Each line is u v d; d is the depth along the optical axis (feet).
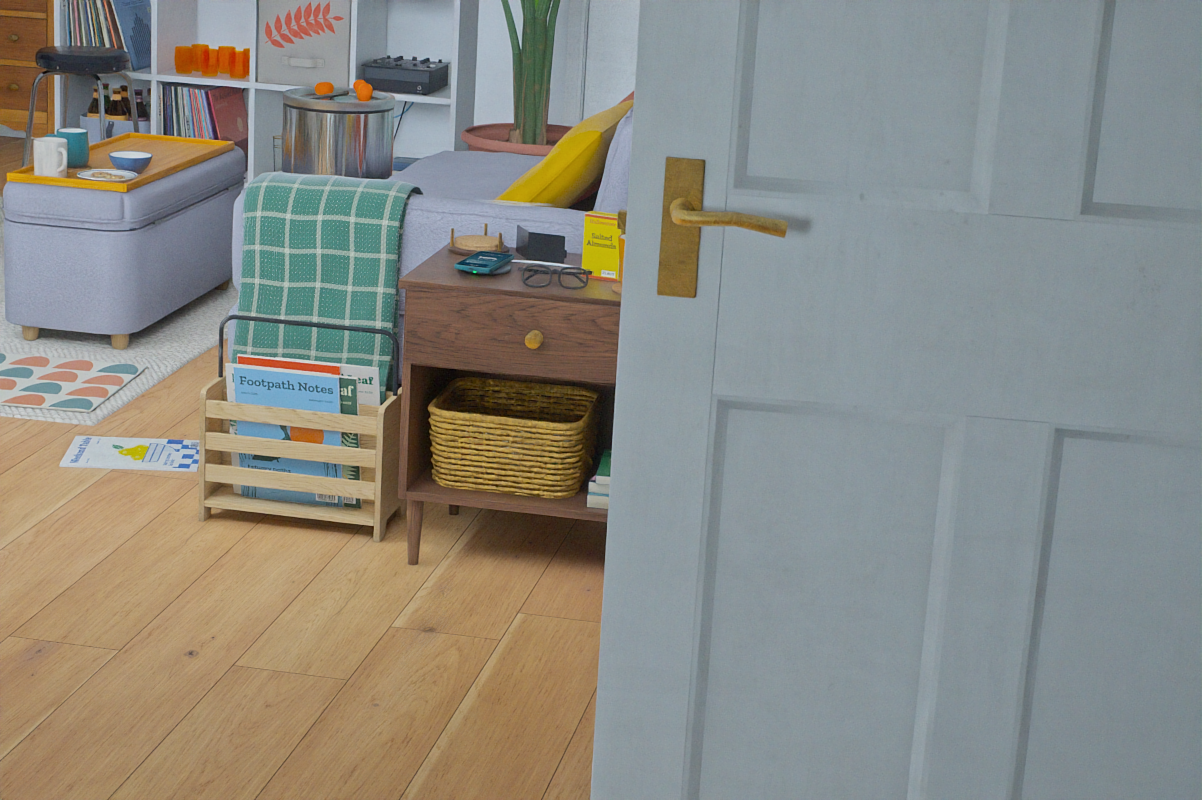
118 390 16.993
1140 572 7.878
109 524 14.042
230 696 11.530
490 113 24.397
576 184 15.047
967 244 7.593
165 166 18.814
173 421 16.354
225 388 14.336
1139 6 7.373
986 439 7.764
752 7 7.497
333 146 19.096
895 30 7.484
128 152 18.499
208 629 12.416
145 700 11.416
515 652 12.353
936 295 7.651
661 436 7.893
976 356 7.690
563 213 14.321
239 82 24.989
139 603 12.741
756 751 8.222
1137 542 7.851
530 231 14.254
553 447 13.362
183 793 10.401
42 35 26.695
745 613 8.086
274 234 14.466
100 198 17.626
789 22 7.517
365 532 14.184
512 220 14.291
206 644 12.201
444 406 13.870
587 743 11.222
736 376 7.806
